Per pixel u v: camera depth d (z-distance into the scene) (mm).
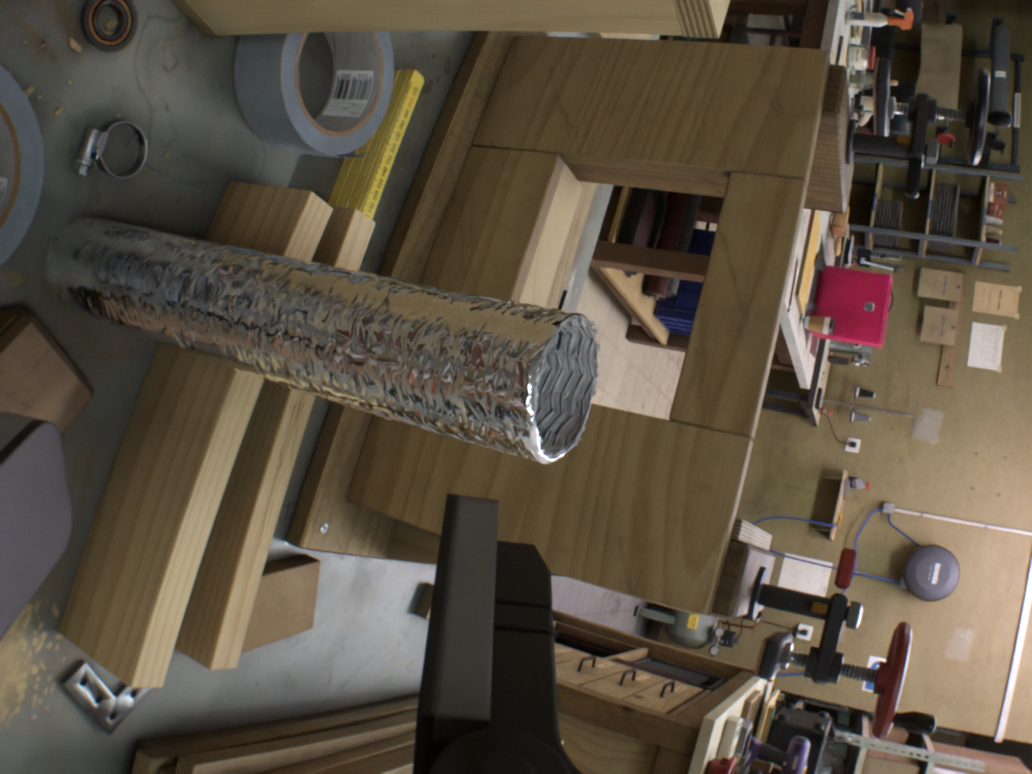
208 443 386
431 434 589
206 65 434
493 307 268
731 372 543
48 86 339
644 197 2753
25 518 80
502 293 622
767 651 508
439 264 650
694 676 2704
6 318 319
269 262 307
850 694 4113
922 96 700
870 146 702
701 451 526
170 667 444
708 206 3444
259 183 491
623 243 2726
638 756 1732
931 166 4944
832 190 743
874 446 4679
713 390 542
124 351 405
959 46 5106
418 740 63
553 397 296
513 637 78
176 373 413
